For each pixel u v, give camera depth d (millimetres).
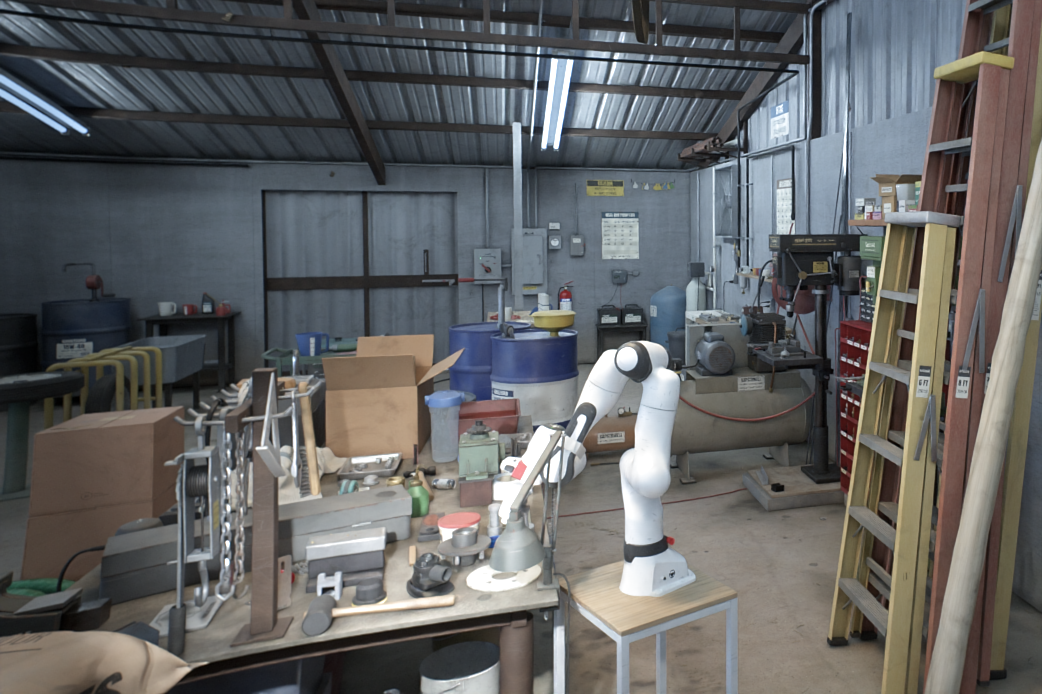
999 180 3315
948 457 3211
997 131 3316
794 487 5527
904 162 5240
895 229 3632
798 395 6192
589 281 10900
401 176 10192
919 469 3230
